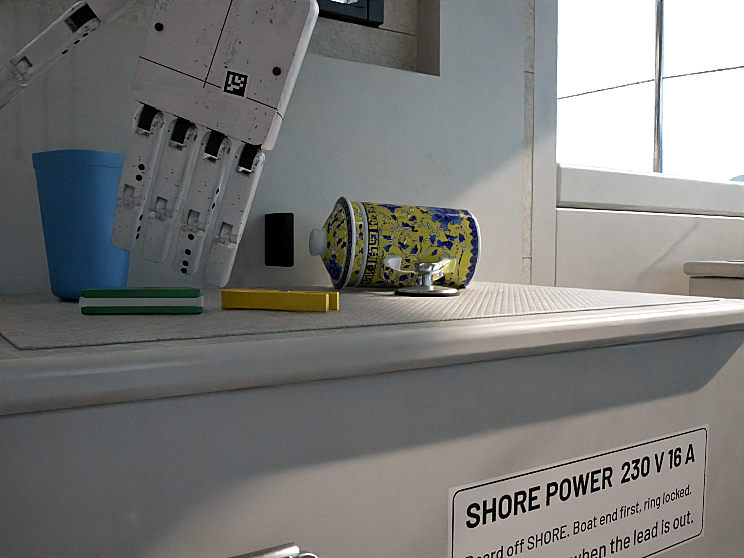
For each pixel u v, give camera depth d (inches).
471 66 33.11
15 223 22.74
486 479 15.75
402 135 31.09
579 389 17.37
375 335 13.51
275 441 12.82
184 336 12.42
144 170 15.97
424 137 31.77
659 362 19.16
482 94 33.56
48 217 19.23
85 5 15.02
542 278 36.37
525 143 35.29
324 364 12.77
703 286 40.14
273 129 15.31
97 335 12.38
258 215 27.48
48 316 15.45
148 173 16.12
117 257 19.68
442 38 32.08
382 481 14.19
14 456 10.42
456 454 15.24
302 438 13.13
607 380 17.96
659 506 19.49
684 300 21.09
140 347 11.43
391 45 32.56
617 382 18.19
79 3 15.02
